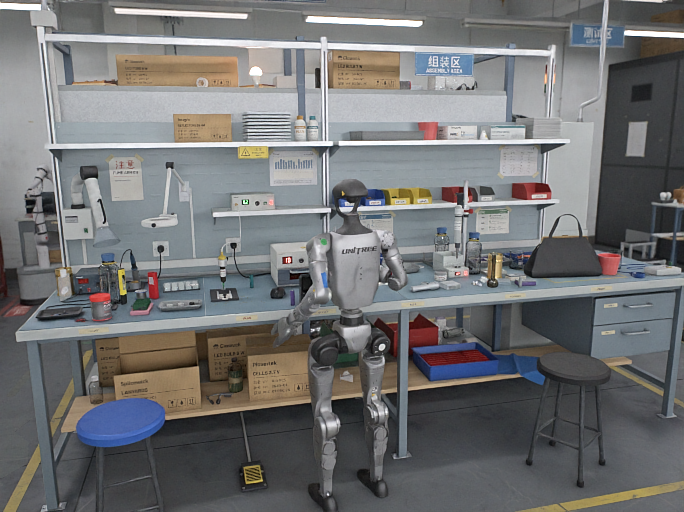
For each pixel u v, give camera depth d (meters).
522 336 3.591
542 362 2.474
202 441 2.783
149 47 5.773
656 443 2.724
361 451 2.679
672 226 6.654
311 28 6.492
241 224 2.913
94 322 2.163
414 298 2.451
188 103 2.830
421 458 2.614
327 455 2.201
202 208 2.850
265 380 2.760
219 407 2.708
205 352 3.485
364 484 2.409
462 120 3.204
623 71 7.267
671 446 2.696
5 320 4.742
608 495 2.327
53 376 3.583
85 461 2.617
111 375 3.108
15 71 5.854
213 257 2.903
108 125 2.671
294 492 2.369
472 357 3.113
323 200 2.978
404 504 2.284
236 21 6.282
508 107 3.255
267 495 2.351
